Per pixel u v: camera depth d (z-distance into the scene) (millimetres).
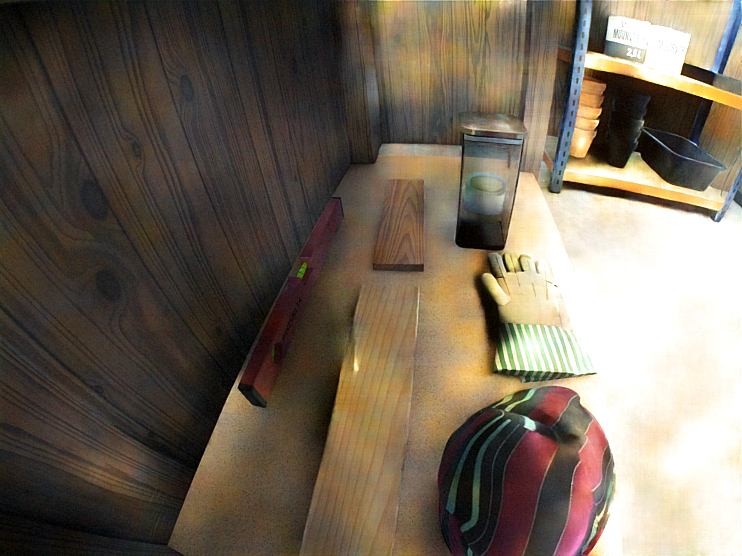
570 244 842
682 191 868
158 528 286
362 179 829
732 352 494
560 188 1032
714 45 671
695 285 665
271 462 345
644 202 990
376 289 485
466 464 238
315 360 450
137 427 283
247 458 349
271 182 553
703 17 623
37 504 149
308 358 453
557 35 524
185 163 339
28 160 152
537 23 519
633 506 354
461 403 381
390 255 568
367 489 286
